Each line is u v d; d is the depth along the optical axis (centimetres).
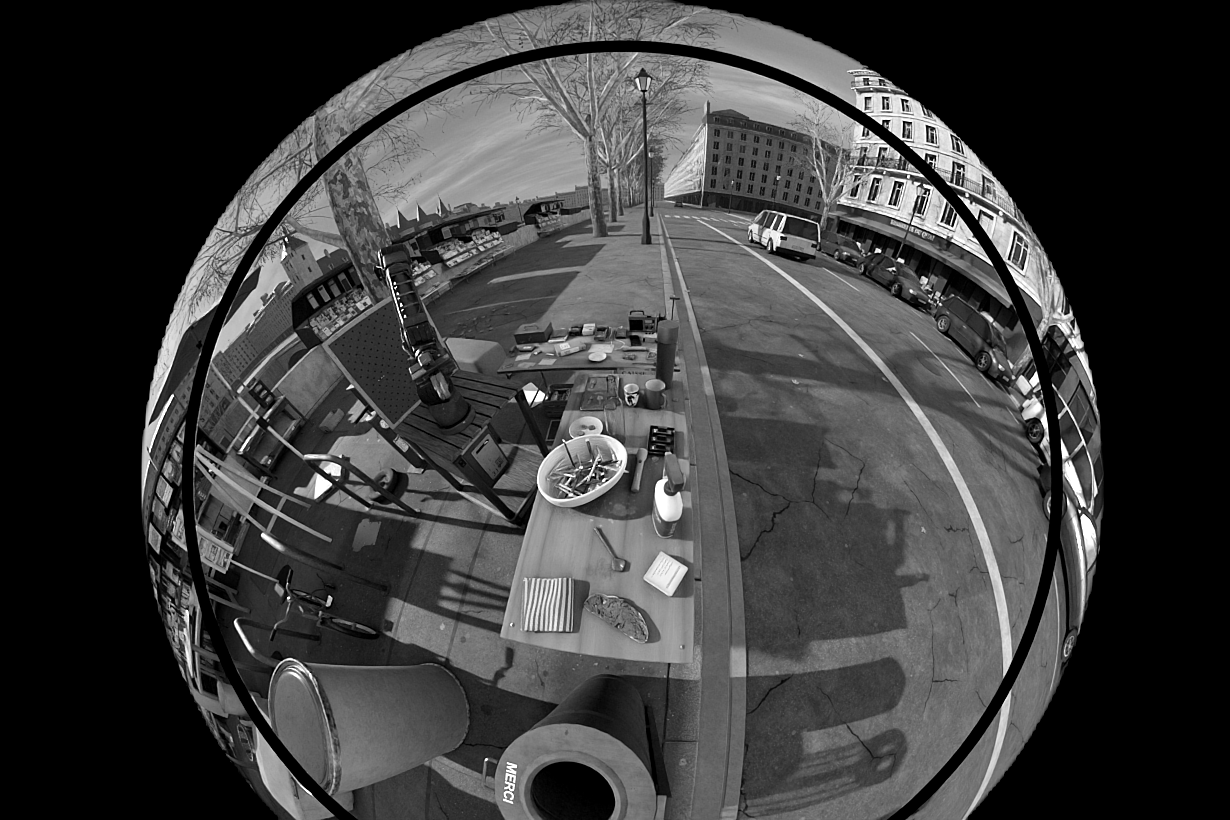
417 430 110.8
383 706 61.4
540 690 115.5
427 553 160.8
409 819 57.0
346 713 44.5
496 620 136.8
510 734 101.1
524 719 106.3
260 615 114.4
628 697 86.4
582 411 99.5
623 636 56.5
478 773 86.2
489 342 242.8
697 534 162.1
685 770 89.3
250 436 175.6
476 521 174.2
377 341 88.1
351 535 169.3
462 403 103.5
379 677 72.6
